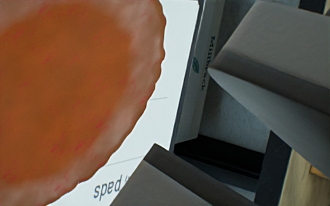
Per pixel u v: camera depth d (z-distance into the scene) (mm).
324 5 1243
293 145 74
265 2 65
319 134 62
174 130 376
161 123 359
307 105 55
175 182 60
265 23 64
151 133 353
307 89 56
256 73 61
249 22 65
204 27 1567
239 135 1800
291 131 68
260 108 68
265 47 62
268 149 1294
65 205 306
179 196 59
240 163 1796
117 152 331
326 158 69
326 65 56
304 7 1257
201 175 59
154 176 63
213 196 57
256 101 66
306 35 59
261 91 61
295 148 75
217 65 65
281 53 60
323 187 1507
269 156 1294
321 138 62
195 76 1588
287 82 58
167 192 60
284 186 1288
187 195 59
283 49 60
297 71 58
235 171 1774
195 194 58
